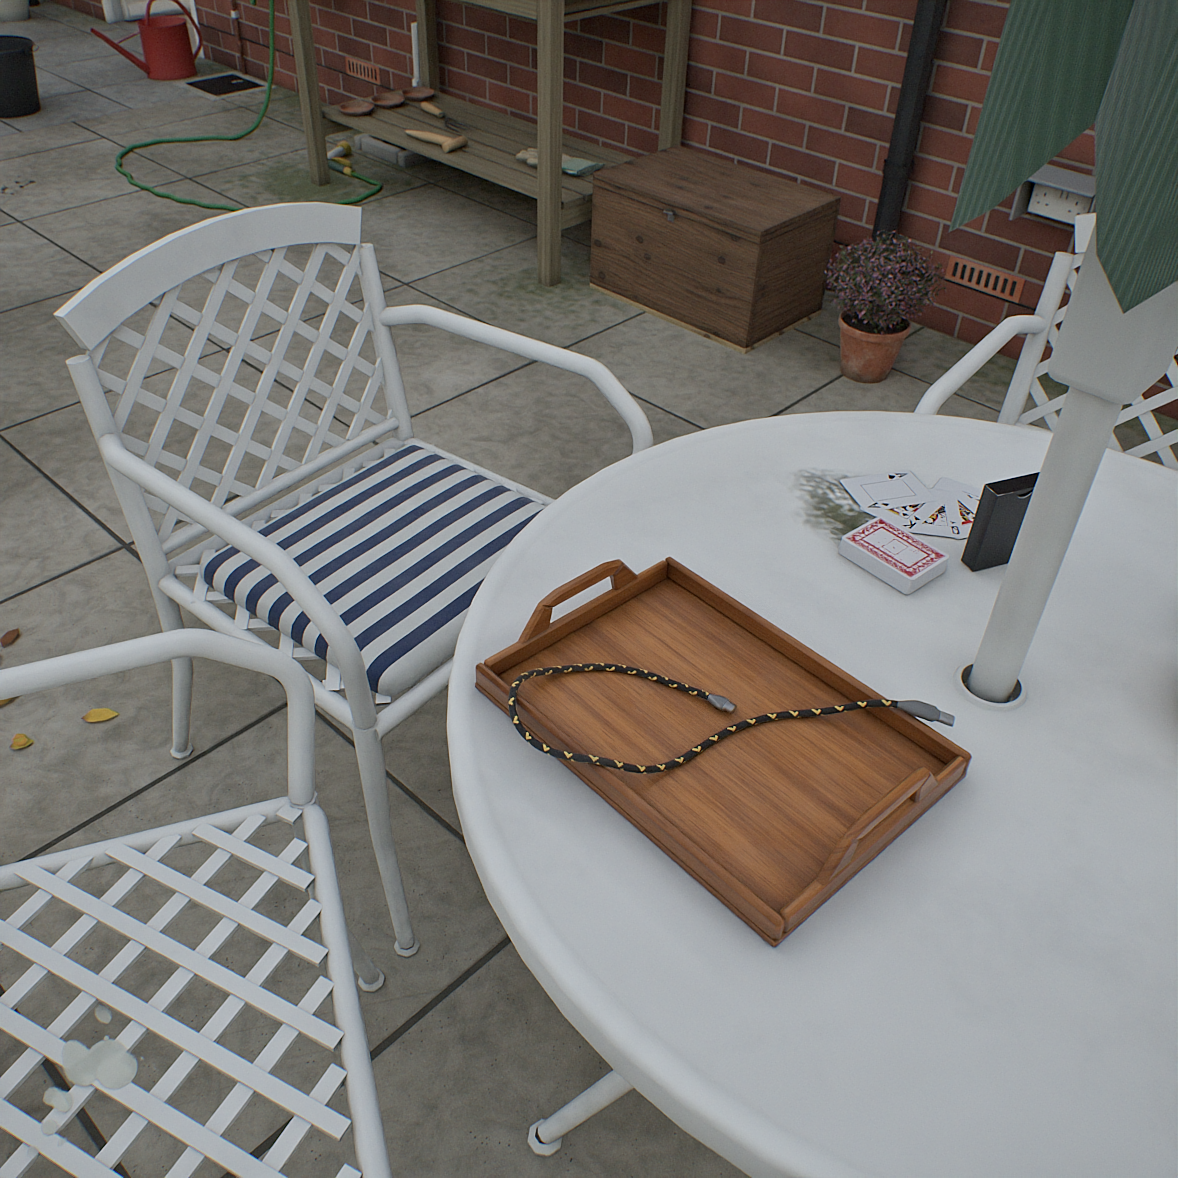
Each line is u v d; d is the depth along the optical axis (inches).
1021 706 37.47
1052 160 104.74
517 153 135.78
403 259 133.00
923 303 108.95
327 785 69.10
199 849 65.10
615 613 40.29
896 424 51.90
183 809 67.38
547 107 115.23
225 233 56.37
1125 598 42.17
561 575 42.38
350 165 156.87
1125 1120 26.56
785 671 38.12
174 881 44.01
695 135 132.36
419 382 109.46
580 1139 52.64
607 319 121.57
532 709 35.19
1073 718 37.09
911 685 38.13
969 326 118.39
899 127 110.69
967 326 118.56
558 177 120.56
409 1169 51.38
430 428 102.77
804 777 34.39
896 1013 28.58
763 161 127.29
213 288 57.11
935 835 33.10
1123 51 23.29
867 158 118.00
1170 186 22.67
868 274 105.05
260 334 116.66
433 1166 51.51
